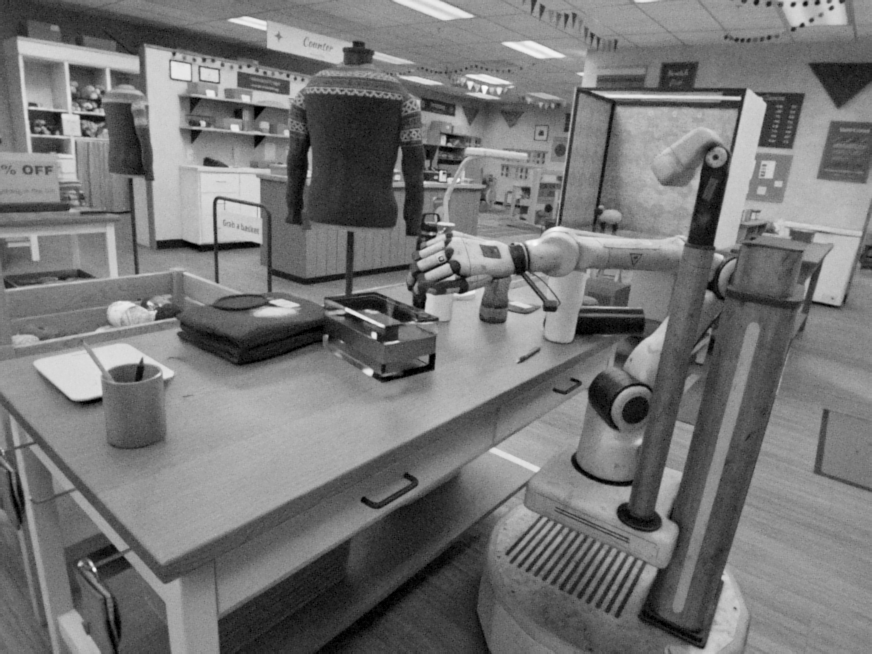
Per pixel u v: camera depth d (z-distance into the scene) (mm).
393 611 1483
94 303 1737
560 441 2498
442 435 933
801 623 1543
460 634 1427
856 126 5928
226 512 653
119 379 795
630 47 7274
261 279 4982
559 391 1336
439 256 1015
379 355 1051
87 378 929
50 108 7787
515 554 1358
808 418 2969
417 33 7618
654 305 4015
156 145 5622
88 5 7271
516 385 1111
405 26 7256
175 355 1109
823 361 4004
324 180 1924
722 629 1172
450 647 1386
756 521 2012
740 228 3895
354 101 1804
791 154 6370
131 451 760
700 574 1103
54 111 7600
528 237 9472
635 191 3788
